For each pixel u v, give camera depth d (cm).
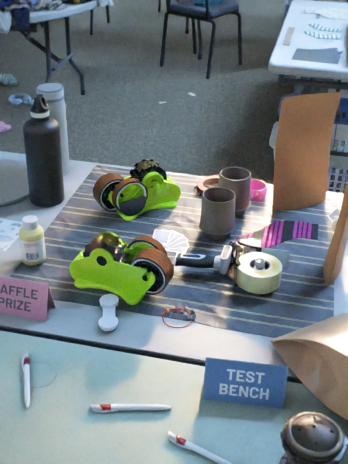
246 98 455.1
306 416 102.1
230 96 457.8
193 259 147.2
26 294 134.7
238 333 132.9
